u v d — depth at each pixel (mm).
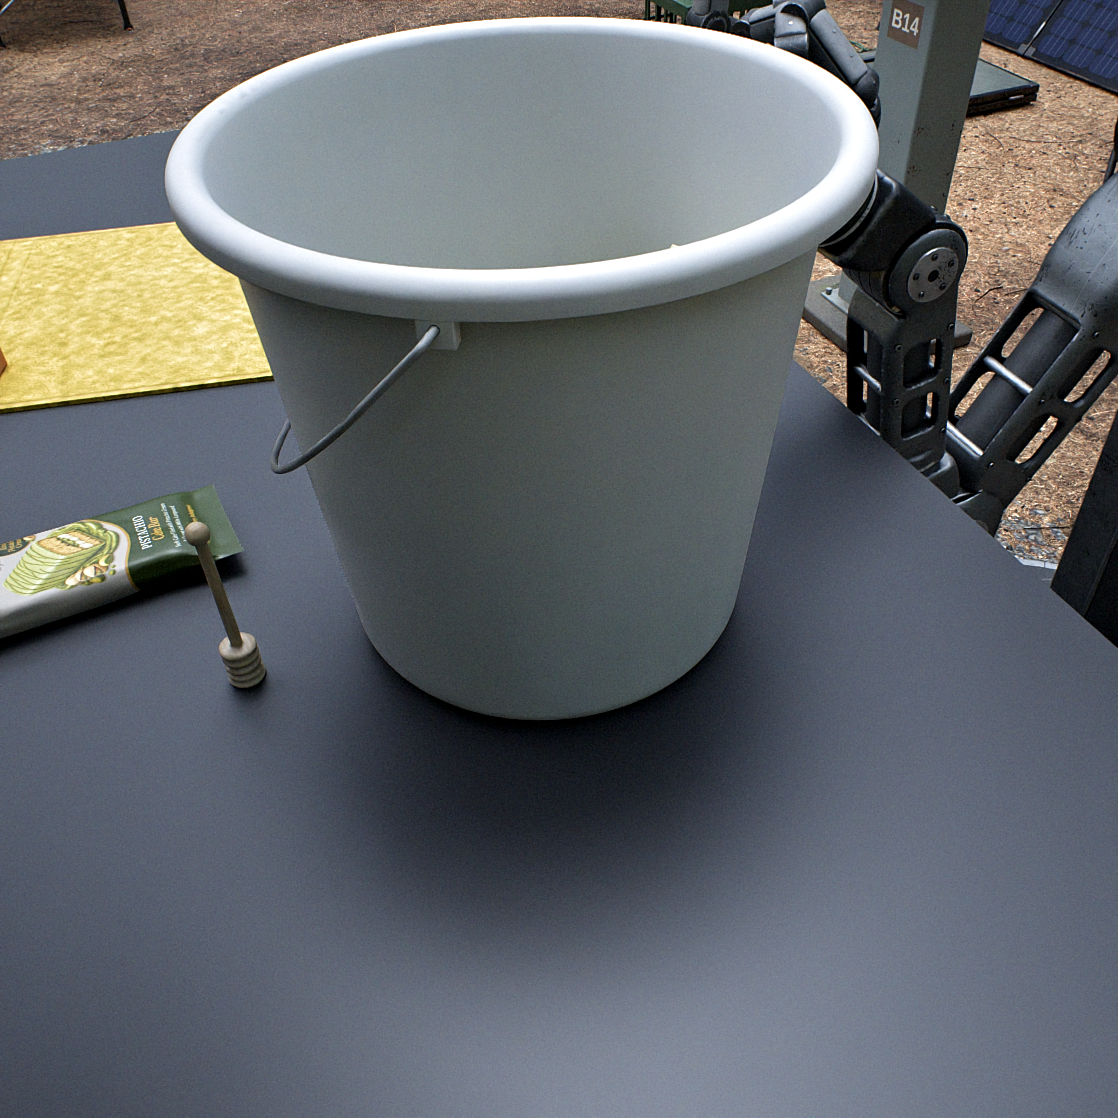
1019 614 609
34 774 550
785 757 541
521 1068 431
